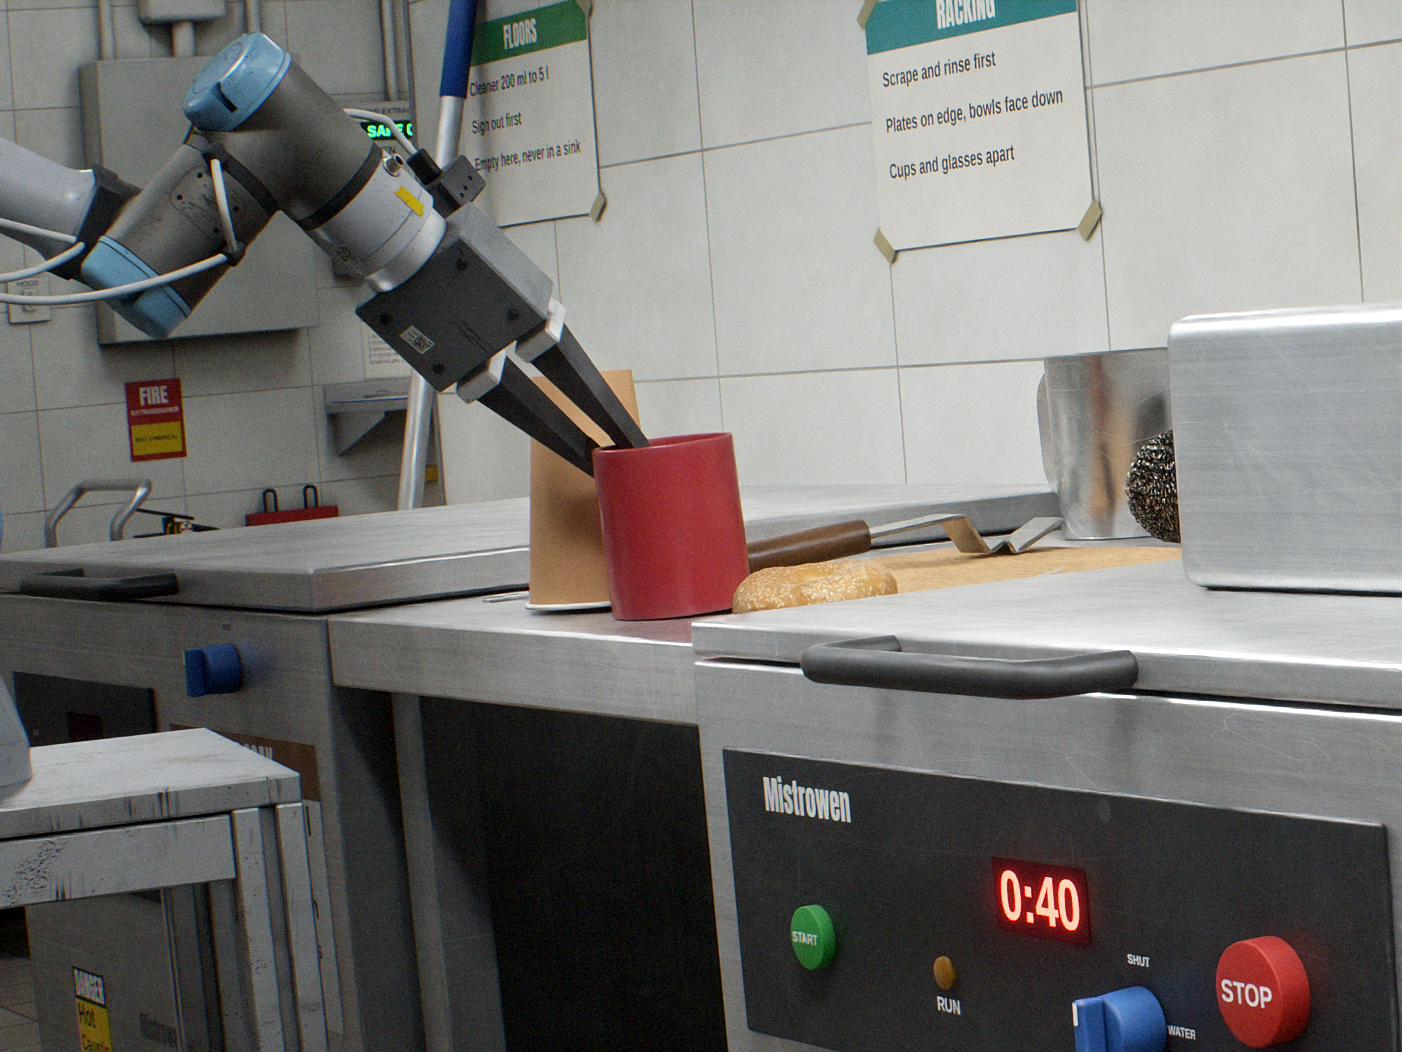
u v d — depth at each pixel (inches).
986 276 109.52
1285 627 58.38
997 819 60.34
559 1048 92.55
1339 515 63.20
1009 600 67.64
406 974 89.75
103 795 73.04
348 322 286.89
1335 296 96.43
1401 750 51.96
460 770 87.53
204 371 279.29
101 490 262.85
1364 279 95.39
